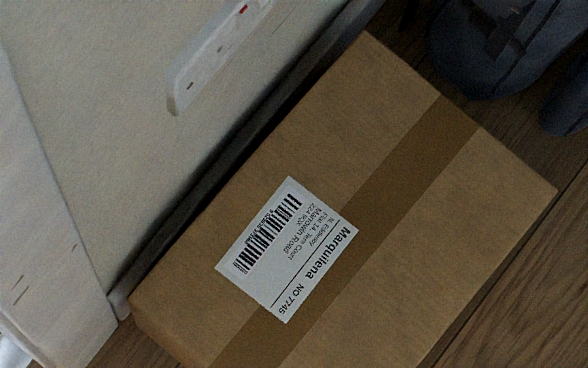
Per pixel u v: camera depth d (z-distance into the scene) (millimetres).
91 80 689
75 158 768
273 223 1156
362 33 1199
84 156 784
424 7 1384
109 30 657
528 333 1357
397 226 1180
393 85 1198
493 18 1164
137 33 707
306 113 1177
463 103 1378
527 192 1211
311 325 1151
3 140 573
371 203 1178
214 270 1139
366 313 1163
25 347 1009
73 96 679
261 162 1162
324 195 1170
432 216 1189
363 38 1198
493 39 1190
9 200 645
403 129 1194
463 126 1207
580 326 1370
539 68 1276
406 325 1169
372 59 1197
